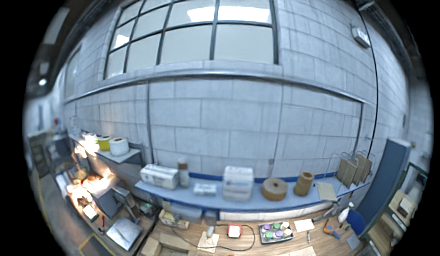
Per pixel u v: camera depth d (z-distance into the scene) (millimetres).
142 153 856
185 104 787
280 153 813
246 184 601
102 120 879
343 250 286
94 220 406
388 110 593
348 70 624
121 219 608
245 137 805
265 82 724
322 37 596
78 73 779
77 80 806
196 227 858
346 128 731
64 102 953
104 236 336
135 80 747
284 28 624
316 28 583
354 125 716
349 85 652
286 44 653
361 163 602
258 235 788
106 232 392
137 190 1021
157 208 906
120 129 873
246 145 816
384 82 531
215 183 785
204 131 816
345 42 560
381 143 701
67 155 1007
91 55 716
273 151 813
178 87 766
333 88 681
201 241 707
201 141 832
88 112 886
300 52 655
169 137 844
